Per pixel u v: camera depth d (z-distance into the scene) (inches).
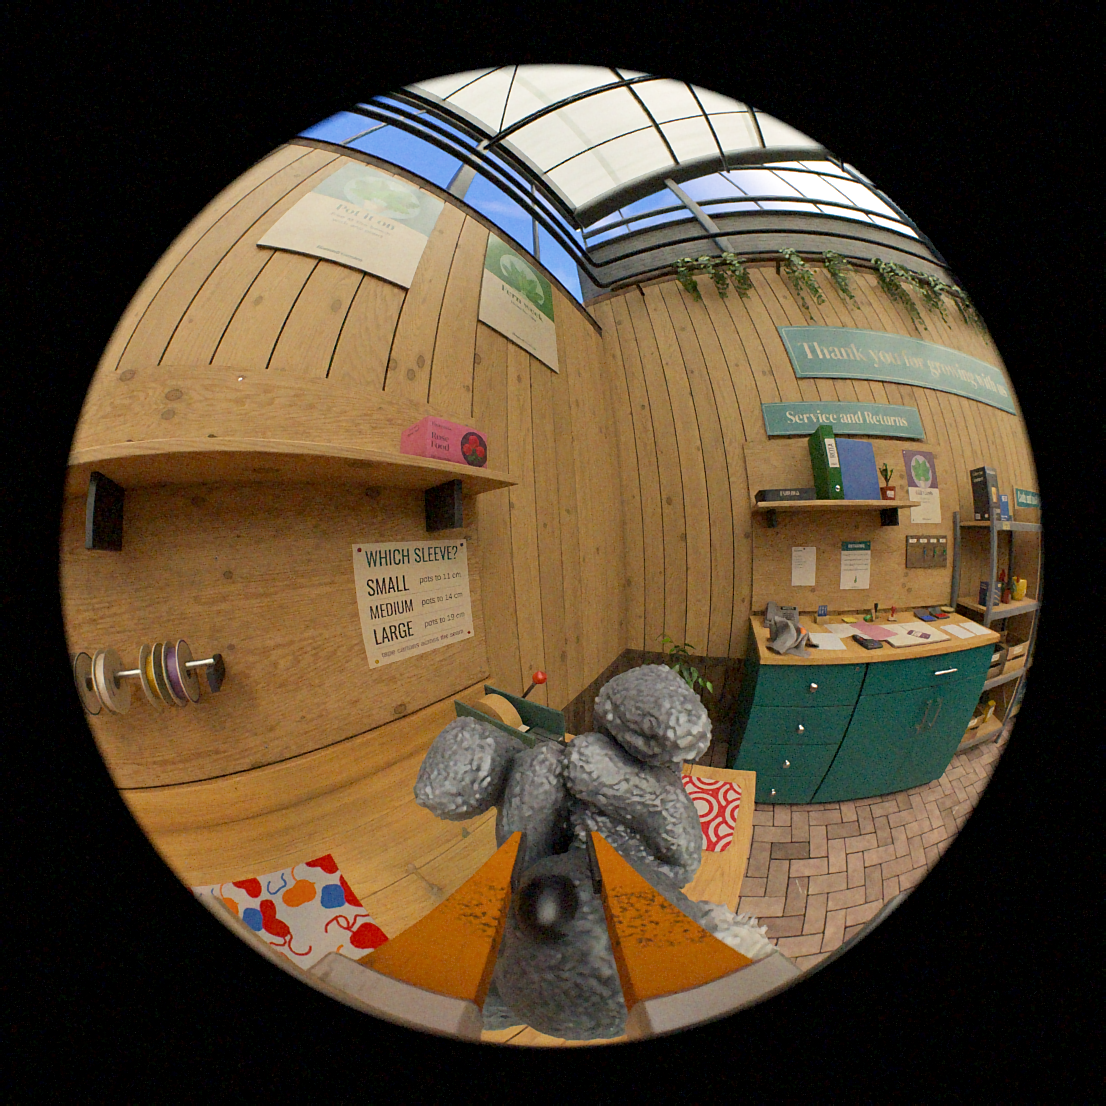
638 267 57.17
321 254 9.18
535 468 38.86
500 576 32.96
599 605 55.76
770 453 45.58
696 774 15.89
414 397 22.61
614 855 2.18
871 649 21.93
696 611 59.03
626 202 49.45
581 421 51.19
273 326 9.36
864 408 28.81
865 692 20.91
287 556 13.77
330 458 11.90
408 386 21.87
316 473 13.55
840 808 18.00
